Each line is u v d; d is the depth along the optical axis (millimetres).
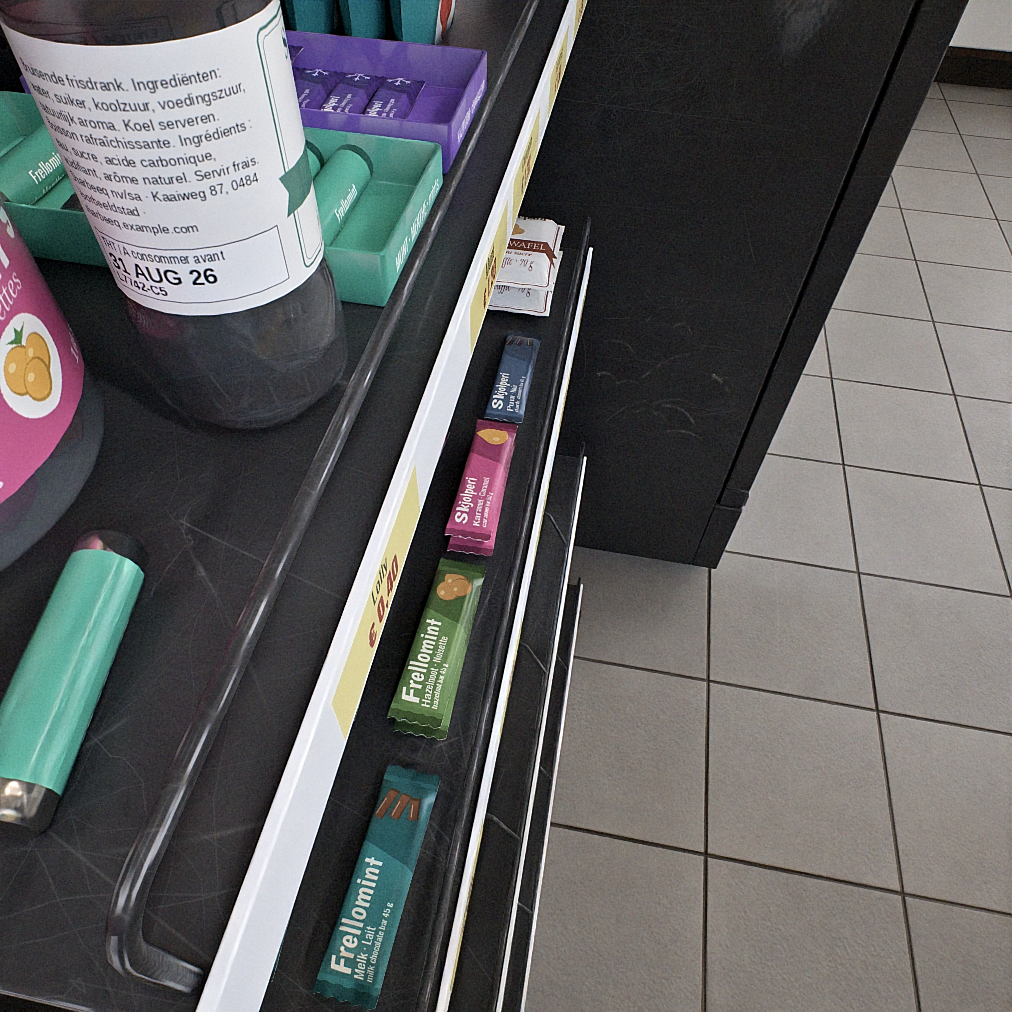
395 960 377
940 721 1310
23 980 151
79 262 304
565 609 1247
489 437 559
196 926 158
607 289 1007
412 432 245
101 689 184
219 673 143
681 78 790
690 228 918
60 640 177
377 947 366
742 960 1074
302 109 345
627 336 1061
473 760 394
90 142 170
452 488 573
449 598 470
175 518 225
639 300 1011
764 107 798
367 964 362
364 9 424
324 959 368
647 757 1256
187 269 194
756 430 1156
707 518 1336
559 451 1271
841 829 1191
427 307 293
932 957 1083
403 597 511
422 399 255
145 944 125
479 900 683
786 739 1282
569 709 1305
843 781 1239
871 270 2176
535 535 543
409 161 336
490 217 328
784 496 1625
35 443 194
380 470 239
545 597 887
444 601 469
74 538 219
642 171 874
